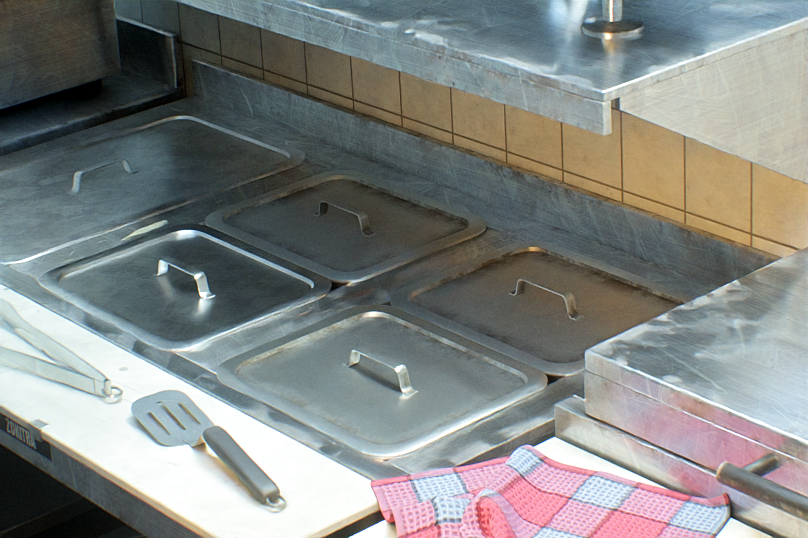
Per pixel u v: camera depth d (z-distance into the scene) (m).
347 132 3.154
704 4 2.477
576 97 2.246
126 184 3.083
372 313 2.625
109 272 2.791
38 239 2.908
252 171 3.105
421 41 2.414
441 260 2.773
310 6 2.555
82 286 2.754
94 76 3.461
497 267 2.742
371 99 3.121
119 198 3.034
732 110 2.370
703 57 2.306
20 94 3.375
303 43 3.209
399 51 2.450
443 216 2.909
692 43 2.345
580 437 2.293
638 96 2.259
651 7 2.476
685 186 2.681
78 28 3.418
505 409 2.381
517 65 2.306
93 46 3.446
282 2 2.595
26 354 2.522
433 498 2.116
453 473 2.251
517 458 2.234
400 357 2.515
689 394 2.152
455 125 2.992
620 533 2.117
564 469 2.243
